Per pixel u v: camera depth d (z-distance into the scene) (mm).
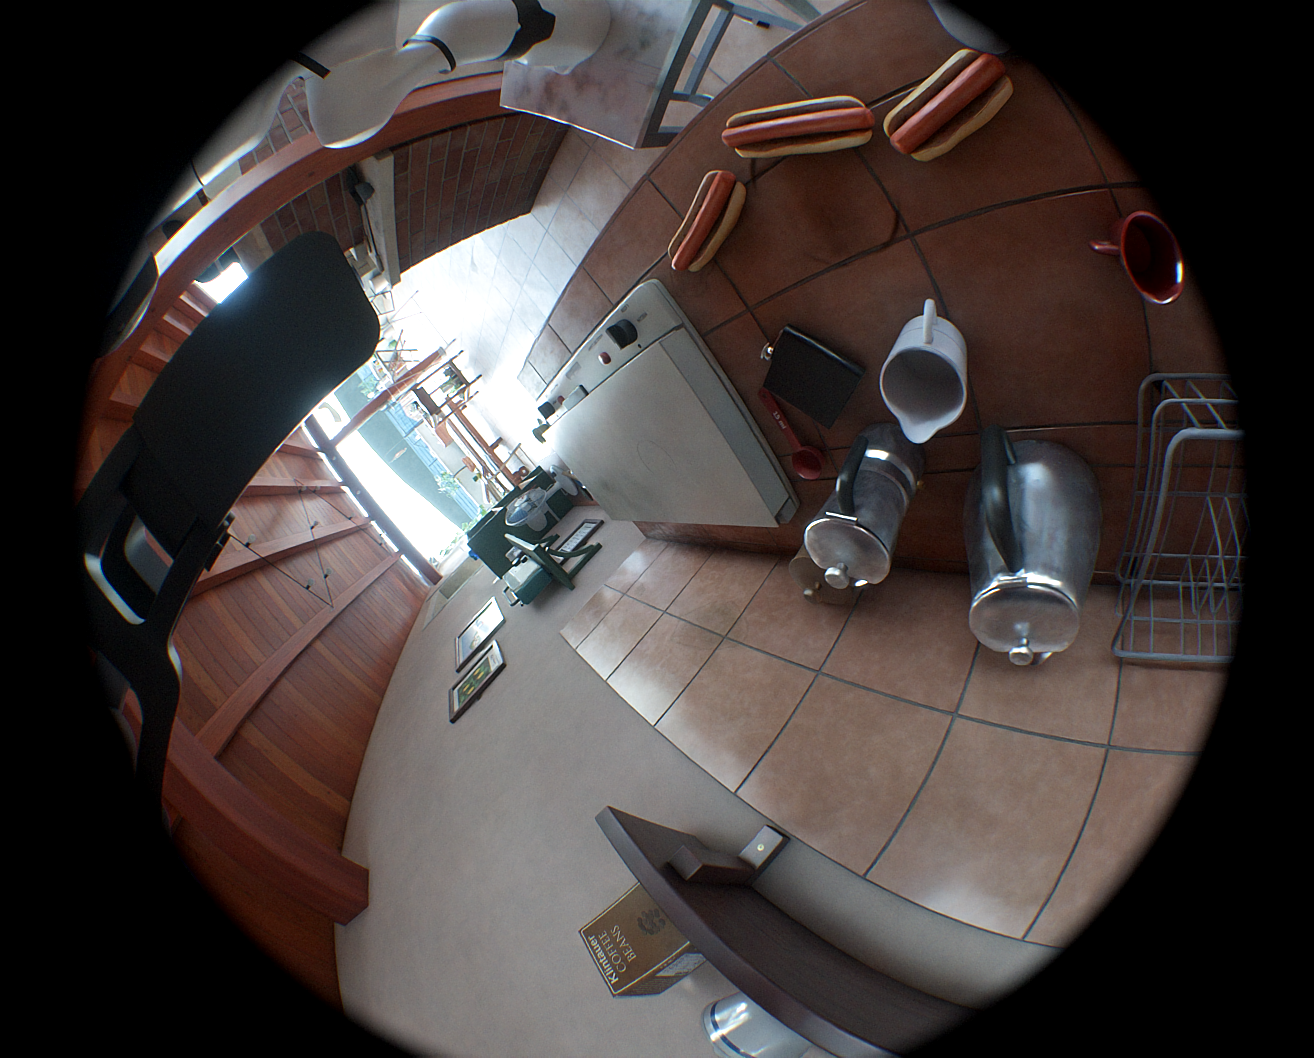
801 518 563
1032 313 147
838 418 382
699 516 652
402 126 410
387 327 5064
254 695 695
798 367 348
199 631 588
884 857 195
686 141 223
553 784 538
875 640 412
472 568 3815
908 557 447
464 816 558
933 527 378
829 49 79
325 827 611
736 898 201
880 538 263
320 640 1541
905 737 287
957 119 71
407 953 209
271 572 1410
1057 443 188
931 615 376
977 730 231
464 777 681
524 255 1770
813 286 284
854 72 90
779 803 317
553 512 2133
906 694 325
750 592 654
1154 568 111
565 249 1557
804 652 476
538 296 2023
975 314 190
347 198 644
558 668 862
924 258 190
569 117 317
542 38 137
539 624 1151
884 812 236
